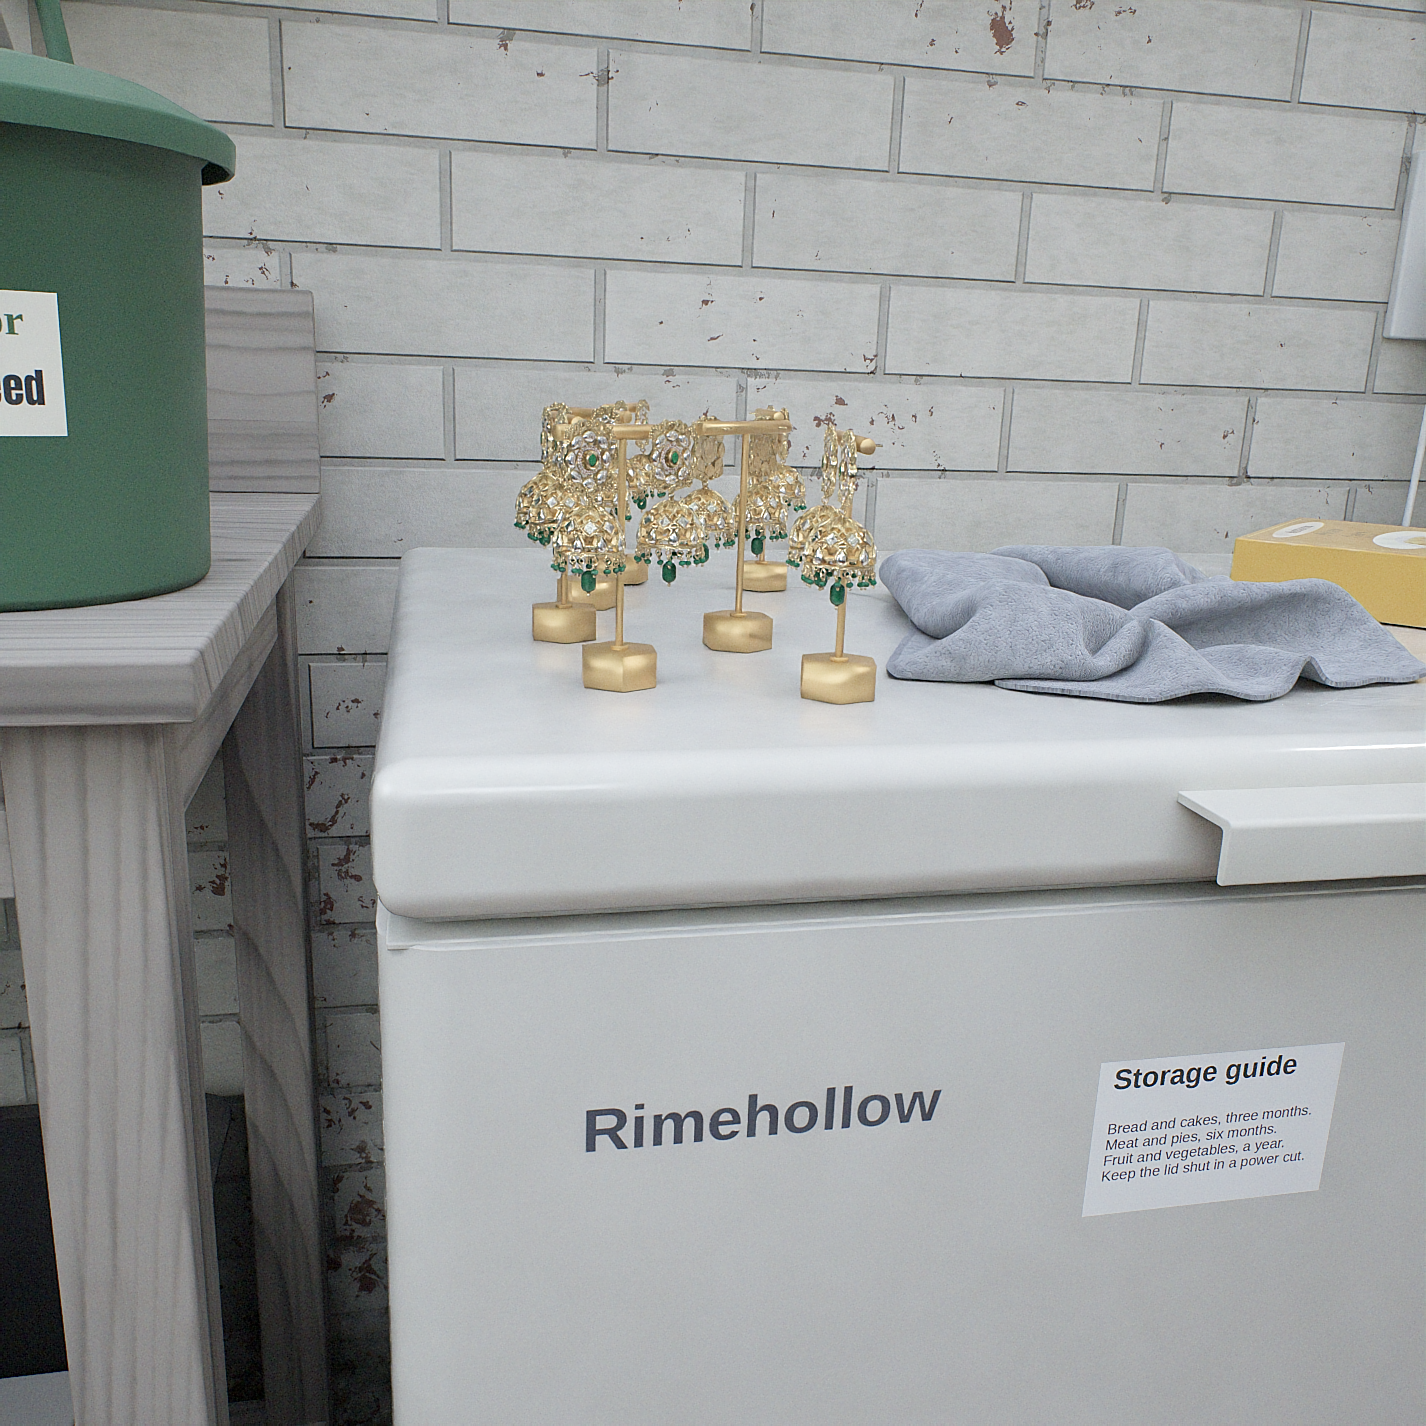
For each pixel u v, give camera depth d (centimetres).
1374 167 107.6
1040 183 102.0
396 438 96.7
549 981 44.9
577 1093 46.3
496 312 95.9
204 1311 52.9
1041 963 49.1
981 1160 50.9
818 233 99.4
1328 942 51.7
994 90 99.4
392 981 44.7
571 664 56.8
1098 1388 55.4
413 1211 46.6
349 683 100.7
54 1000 46.9
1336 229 108.4
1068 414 107.6
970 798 46.1
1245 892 51.0
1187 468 111.2
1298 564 76.1
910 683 55.7
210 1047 106.1
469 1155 46.0
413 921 45.5
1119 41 100.5
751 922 46.5
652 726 47.5
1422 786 49.7
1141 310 106.6
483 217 94.0
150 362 49.9
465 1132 45.7
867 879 46.2
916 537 107.6
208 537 56.2
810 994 47.3
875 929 47.1
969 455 106.7
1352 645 62.0
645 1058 46.5
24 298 45.5
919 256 101.5
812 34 95.6
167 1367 51.8
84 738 44.8
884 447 105.0
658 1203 48.2
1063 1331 54.1
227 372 89.6
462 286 94.9
